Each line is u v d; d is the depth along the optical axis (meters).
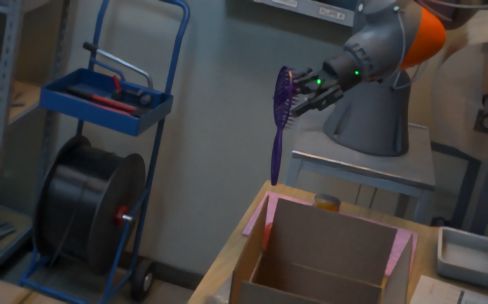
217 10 3.423
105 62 3.574
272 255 1.804
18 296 2.943
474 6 2.110
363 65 2.046
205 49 3.475
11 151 3.771
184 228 3.699
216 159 3.588
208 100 3.528
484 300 2.131
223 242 3.679
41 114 3.694
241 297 1.486
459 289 2.157
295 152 2.644
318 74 2.073
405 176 2.644
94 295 3.580
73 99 3.138
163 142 3.615
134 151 3.652
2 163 3.238
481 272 2.167
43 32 3.594
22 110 3.342
